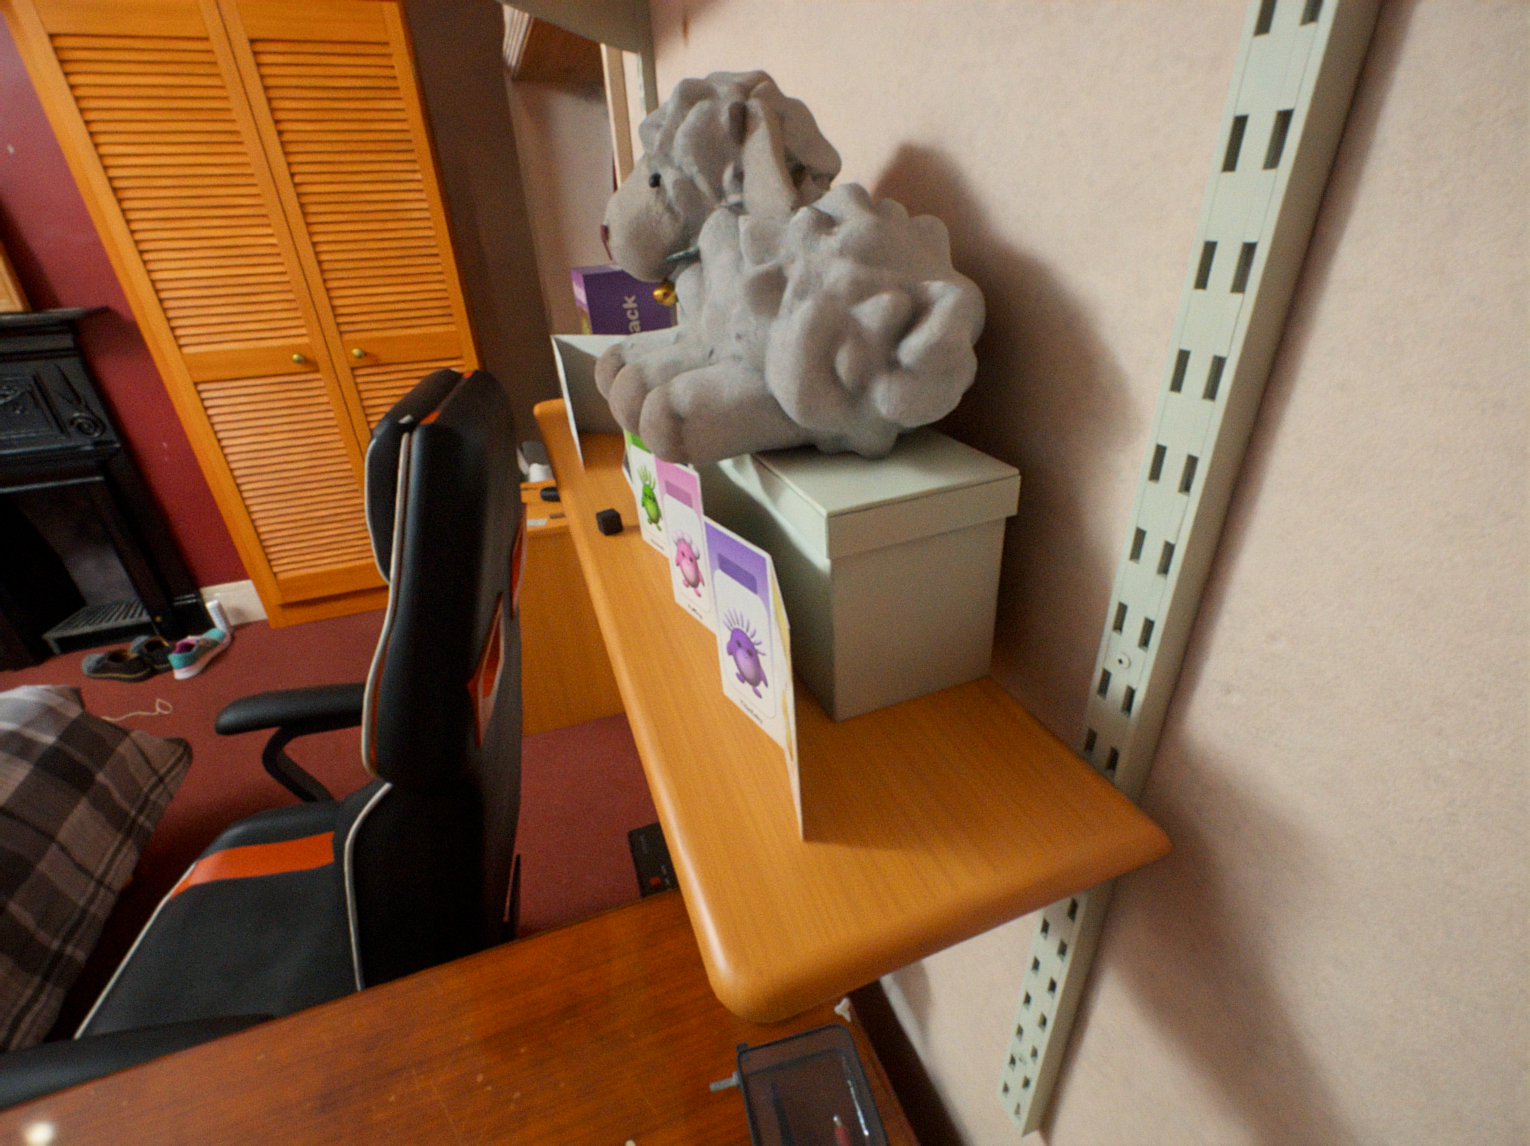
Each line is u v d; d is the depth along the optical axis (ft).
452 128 8.827
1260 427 0.743
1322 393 0.680
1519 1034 0.630
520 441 10.773
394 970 2.475
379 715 1.956
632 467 1.645
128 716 7.435
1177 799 0.947
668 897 2.412
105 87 6.327
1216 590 0.830
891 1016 2.191
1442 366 0.589
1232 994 0.924
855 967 0.771
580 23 2.473
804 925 0.800
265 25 6.475
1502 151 0.530
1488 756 0.612
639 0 2.488
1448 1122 0.702
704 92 1.090
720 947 0.790
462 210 9.236
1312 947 0.804
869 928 0.792
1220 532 0.806
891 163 1.286
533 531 6.028
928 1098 2.030
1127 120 0.819
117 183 6.610
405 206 7.443
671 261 1.194
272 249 7.220
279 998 3.100
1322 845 0.769
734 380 1.017
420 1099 1.886
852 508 0.922
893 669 1.088
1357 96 0.607
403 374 8.129
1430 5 0.552
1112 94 0.831
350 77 6.871
